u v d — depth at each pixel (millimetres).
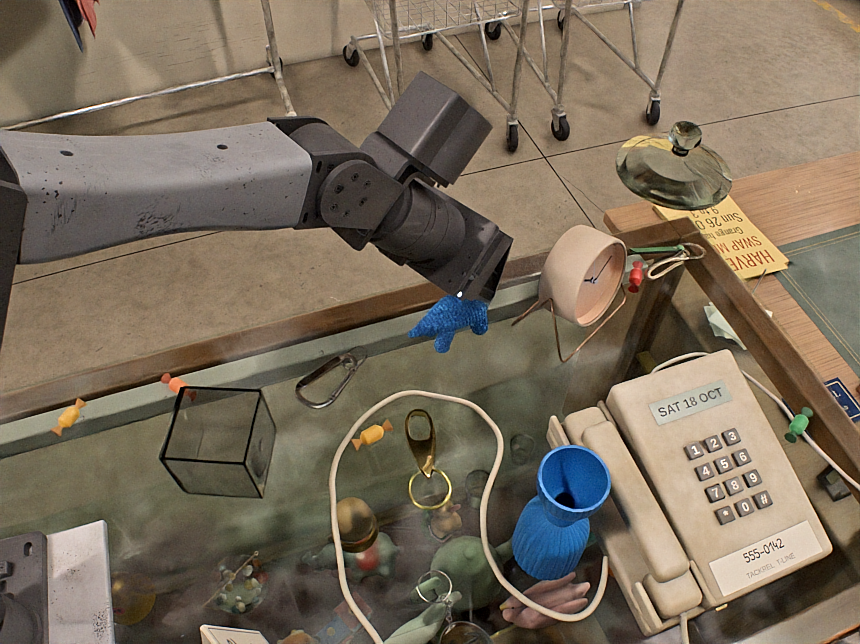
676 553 526
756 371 953
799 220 1155
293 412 1779
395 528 1261
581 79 2792
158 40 2580
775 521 576
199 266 2110
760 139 2547
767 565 557
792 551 564
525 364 1877
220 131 397
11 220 282
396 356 1893
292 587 1190
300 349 748
